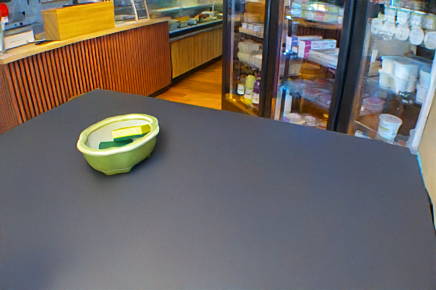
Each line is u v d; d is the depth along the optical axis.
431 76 0.697
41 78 2.100
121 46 2.816
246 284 0.448
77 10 2.223
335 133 0.900
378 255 0.485
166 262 0.486
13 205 0.593
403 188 0.652
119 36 2.755
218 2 5.670
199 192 0.652
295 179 0.693
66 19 2.152
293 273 0.464
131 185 0.671
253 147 0.823
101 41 2.563
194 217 0.584
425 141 0.752
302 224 0.564
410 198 0.619
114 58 2.791
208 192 0.652
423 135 0.778
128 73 3.008
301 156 0.783
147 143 0.717
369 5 1.106
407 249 0.490
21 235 0.518
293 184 0.677
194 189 0.661
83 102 1.123
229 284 0.449
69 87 2.365
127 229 0.551
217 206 0.612
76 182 0.676
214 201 0.626
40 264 0.463
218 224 0.567
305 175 0.707
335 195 0.639
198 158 0.773
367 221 0.563
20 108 1.983
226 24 2.216
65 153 0.789
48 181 0.675
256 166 0.742
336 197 0.633
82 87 2.495
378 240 0.516
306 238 0.531
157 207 0.608
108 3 2.505
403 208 0.591
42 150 0.802
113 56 2.751
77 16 2.241
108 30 2.579
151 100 1.131
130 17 3.314
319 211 0.595
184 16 4.466
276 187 0.667
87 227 0.550
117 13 5.282
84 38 2.354
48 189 0.648
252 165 0.746
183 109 1.053
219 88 3.895
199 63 4.382
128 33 2.858
